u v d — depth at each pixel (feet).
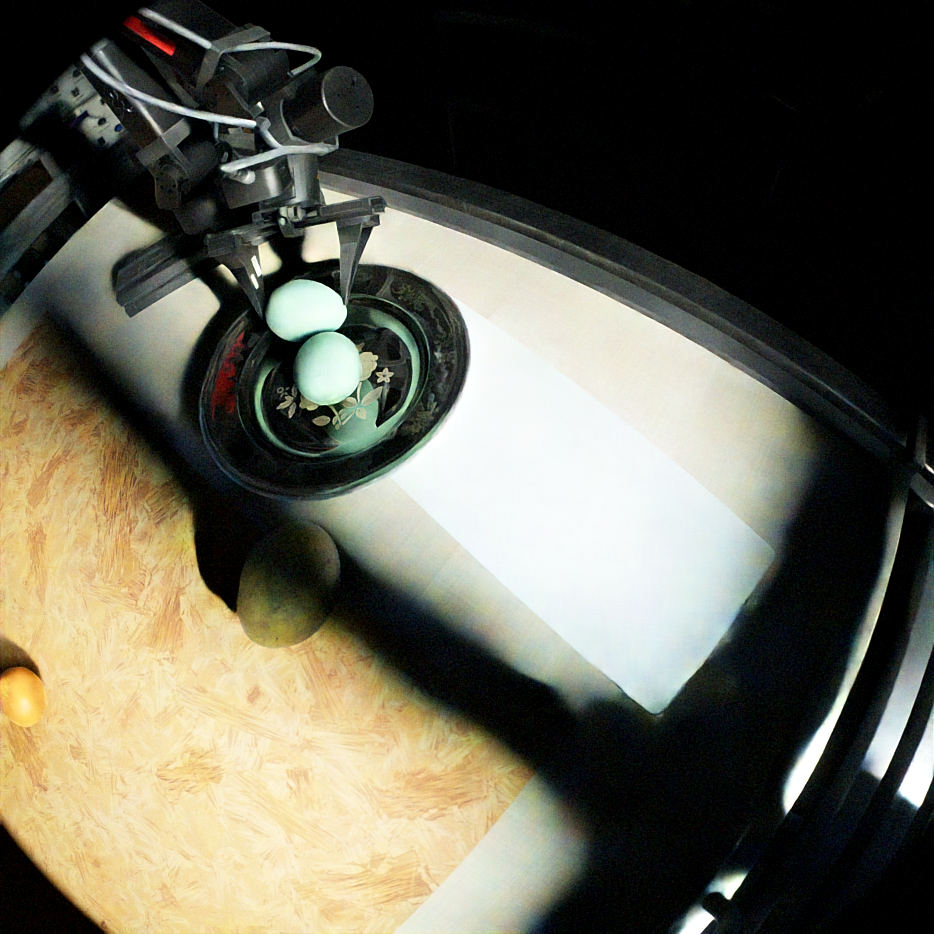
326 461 1.317
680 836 0.960
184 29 0.735
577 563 1.250
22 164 3.685
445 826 1.025
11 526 1.424
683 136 3.549
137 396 1.580
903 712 0.960
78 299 1.884
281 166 1.037
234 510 1.374
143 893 0.915
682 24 2.730
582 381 1.453
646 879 0.922
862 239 5.679
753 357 1.431
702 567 1.217
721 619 1.161
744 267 3.816
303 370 1.302
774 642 1.126
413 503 1.347
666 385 1.431
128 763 1.093
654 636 1.164
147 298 1.721
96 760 1.091
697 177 3.361
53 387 1.666
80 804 1.025
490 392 1.451
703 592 1.192
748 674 1.104
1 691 1.010
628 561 1.241
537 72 3.838
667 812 0.992
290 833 1.025
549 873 0.958
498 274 1.636
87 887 0.894
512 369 1.476
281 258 1.769
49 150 3.941
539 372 1.466
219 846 1.003
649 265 1.555
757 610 1.164
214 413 1.385
